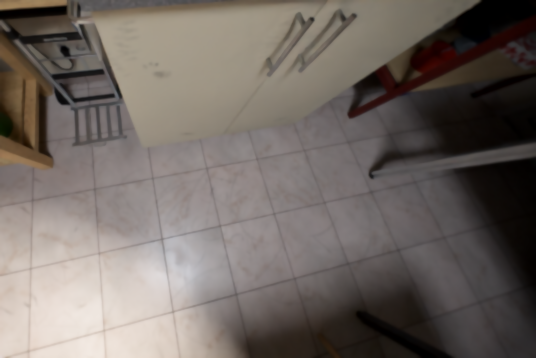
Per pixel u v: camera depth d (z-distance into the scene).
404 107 1.358
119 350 0.853
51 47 0.976
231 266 0.983
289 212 1.085
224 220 1.048
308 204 1.106
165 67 0.483
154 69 0.483
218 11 0.367
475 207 1.172
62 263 0.936
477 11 1.259
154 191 1.067
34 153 0.923
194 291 0.940
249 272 0.981
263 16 0.397
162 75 0.510
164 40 0.405
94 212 1.014
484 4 1.300
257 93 0.709
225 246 1.009
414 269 1.041
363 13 0.442
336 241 1.056
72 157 1.091
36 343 0.841
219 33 0.416
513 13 1.114
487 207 1.177
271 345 0.897
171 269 0.961
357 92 1.368
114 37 0.376
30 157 0.890
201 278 0.958
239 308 0.932
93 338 0.860
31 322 0.861
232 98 0.708
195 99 0.662
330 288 0.985
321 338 0.899
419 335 0.951
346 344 0.919
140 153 1.125
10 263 0.921
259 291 0.959
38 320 0.865
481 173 1.244
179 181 1.093
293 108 0.923
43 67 0.865
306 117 1.277
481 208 1.173
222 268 0.978
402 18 0.483
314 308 0.954
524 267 1.086
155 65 0.470
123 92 0.547
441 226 1.122
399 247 1.070
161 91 0.578
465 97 1.424
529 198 1.215
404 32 0.537
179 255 0.982
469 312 0.998
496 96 1.374
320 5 0.399
